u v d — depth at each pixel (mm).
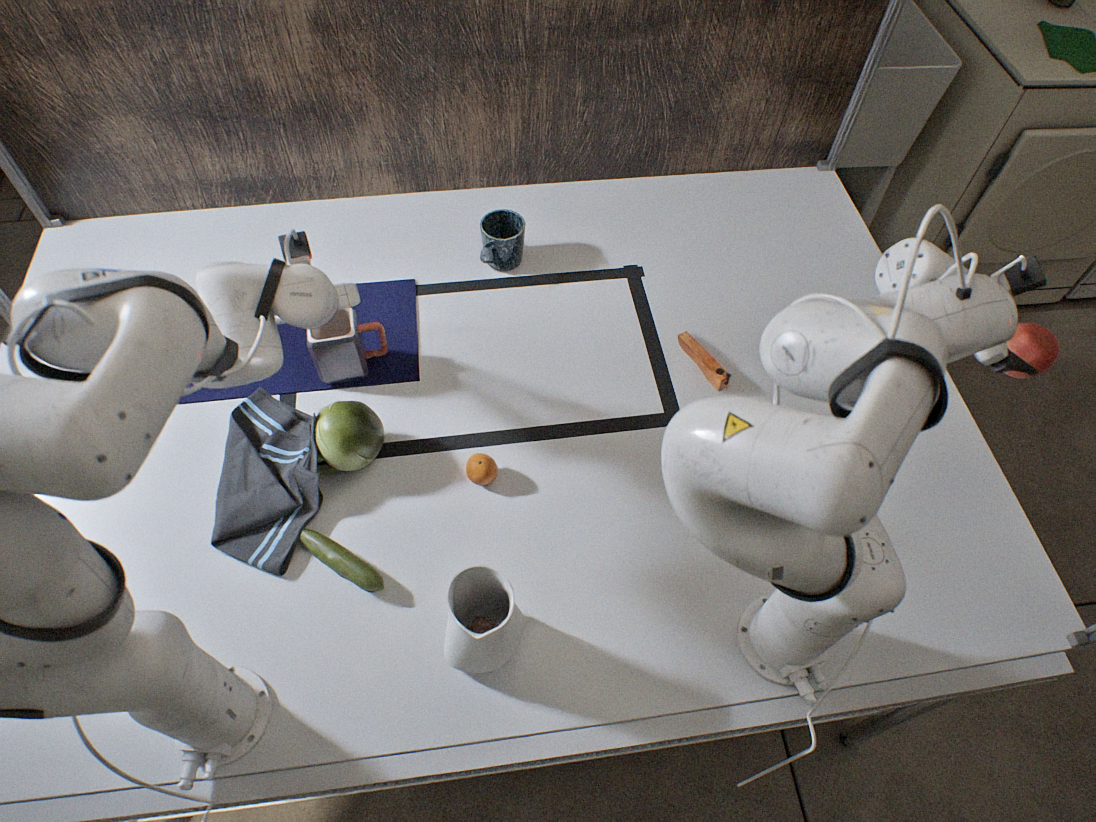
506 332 1302
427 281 1367
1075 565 2027
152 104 1265
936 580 1059
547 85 1348
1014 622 1025
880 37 1338
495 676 965
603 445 1174
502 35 1256
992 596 1047
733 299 1364
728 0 1259
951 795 1686
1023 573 1068
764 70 1384
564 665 976
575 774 1694
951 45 2038
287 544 1044
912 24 2103
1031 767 1723
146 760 892
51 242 1401
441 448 1162
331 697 943
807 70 1396
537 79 1335
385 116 1354
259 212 1463
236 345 749
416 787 1668
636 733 932
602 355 1279
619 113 1420
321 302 831
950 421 1221
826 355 564
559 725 932
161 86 1241
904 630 1015
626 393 1234
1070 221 2177
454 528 1084
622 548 1074
